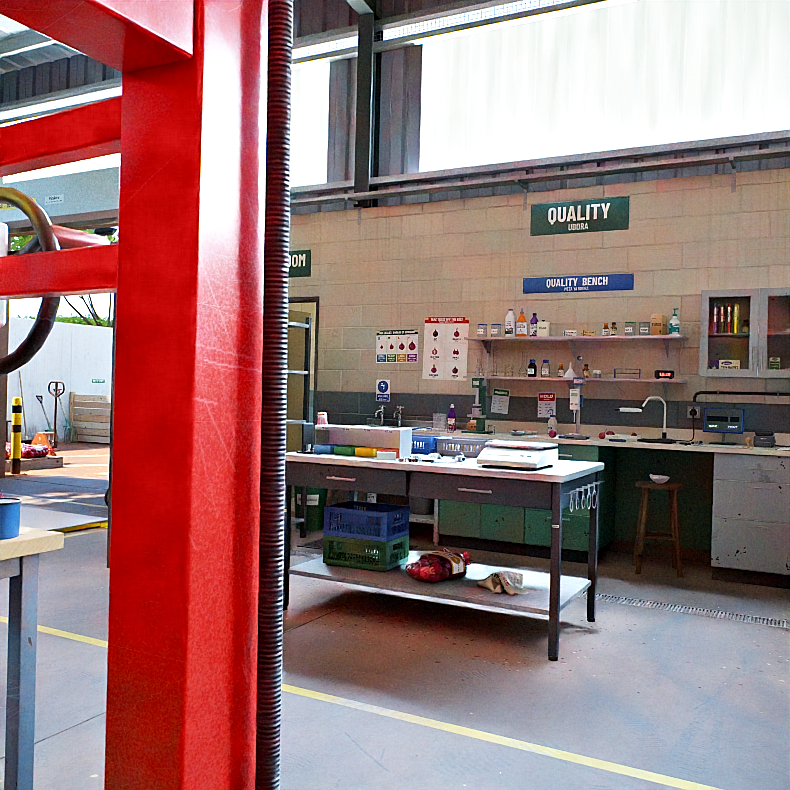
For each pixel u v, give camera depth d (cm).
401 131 721.6
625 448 611.0
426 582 410.7
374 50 728.6
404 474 396.5
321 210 764.9
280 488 61.9
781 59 576.5
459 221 681.1
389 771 252.6
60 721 283.1
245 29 60.5
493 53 680.8
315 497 674.2
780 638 404.6
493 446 402.2
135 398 58.8
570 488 379.3
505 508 593.4
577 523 568.0
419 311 698.1
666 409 600.1
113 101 69.4
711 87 598.6
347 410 731.6
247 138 61.1
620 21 630.8
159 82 58.0
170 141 57.5
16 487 895.7
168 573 57.2
